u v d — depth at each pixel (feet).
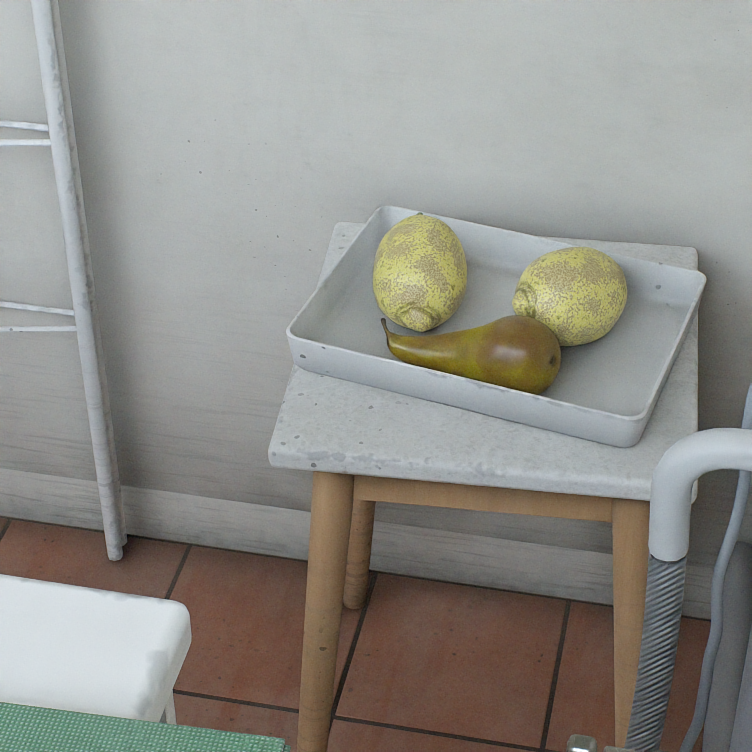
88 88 5.017
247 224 5.189
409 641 5.691
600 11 4.541
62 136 4.949
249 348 5.475
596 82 4.666
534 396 4.141
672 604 3.246
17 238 5.405
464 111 4.804
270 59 4.834
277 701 5.492
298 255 5.218
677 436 4.198
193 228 5.239
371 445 4.179
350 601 5.784
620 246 4.843
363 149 4.946
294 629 5.735
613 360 4.419
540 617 5.772
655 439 4.190
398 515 5.772
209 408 5.663
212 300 5.390
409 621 5.761
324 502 4.366
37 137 5.159
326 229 5.139
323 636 4.618
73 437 5.871
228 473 5.820
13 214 5.351
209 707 5.474
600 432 4.136
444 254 4.405
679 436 4.198
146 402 5.705
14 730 1.767
